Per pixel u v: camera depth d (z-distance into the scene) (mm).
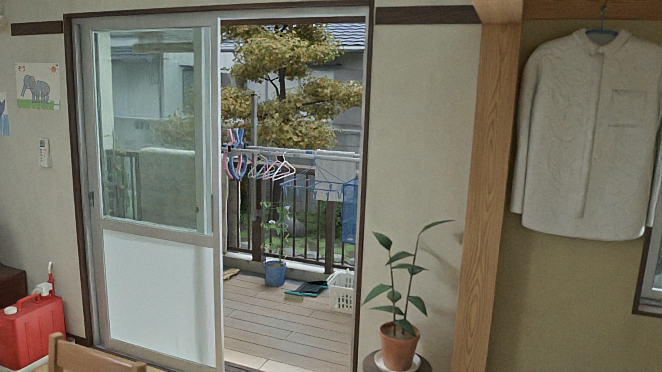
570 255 1884
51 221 2926
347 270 3954
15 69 2821
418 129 2018
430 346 2164
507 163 1796
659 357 1824
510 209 1865
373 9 1992
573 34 1690
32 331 2731
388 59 2013
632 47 1620
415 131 2024
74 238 2875
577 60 1688
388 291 2192
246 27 6760
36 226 2985
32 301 2836
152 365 2833
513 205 1846
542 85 1737
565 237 1880
